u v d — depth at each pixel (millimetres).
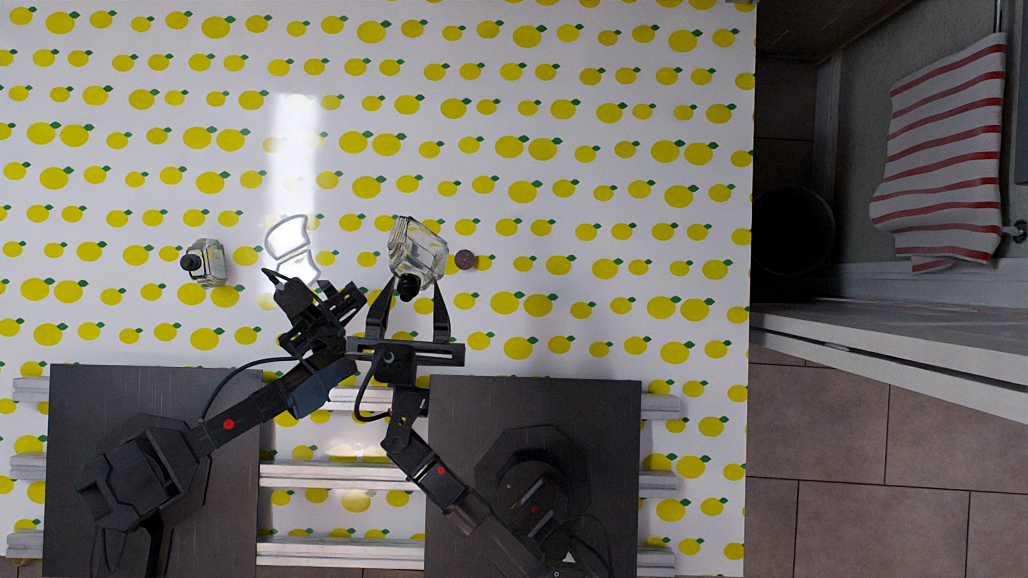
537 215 1371
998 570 2161
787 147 2181
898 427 2168
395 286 1369
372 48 1376
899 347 942
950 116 1375
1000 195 1340
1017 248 1286
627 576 1314
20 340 1367
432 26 1377
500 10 1378
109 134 1373
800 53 2103
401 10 1377
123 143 1373
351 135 1373
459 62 1376
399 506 1362
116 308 1368
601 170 1373
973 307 1397
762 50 2098
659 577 2160
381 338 941
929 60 1605
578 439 1318
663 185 1372
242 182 1372
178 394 1319
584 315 1368
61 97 1374
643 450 1364
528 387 1320
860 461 2166
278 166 1372
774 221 2174
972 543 2163
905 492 2165
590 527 1316
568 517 1140
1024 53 1148
